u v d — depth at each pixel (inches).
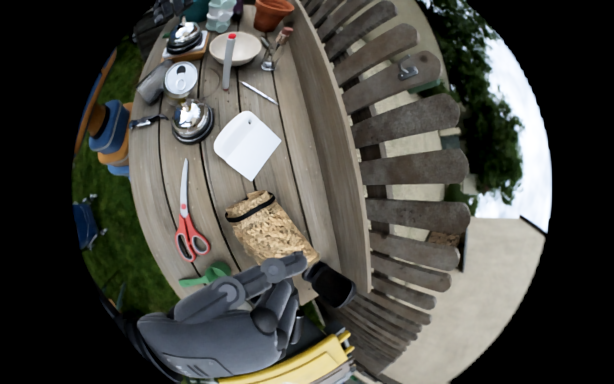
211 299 1.98
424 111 8.13
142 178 5.88
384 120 11.59
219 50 7.67
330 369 11.13
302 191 13.93
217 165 9.75
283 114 12.83
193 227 8.20
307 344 11.76
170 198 7.48
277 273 3.20
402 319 13.16
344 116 10.70
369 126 13.22
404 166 11.28
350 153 11.10
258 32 10.37
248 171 10.96
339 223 14.75
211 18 5.14
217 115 9.49
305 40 10.43
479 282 54.17
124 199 16.37
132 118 4.46
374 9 5.78
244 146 10.54
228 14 5.40
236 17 7.35
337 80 14.34
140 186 5.76
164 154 7.10
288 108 13.11
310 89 12.68
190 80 4.51
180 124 6.32
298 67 13.02
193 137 7.88
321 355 10.03
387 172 13.01
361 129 14.17
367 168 15.03
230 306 2.14
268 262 3.32
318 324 53.21
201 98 8.48
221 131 9.81
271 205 8.83
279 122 12.63
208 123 8.42
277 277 3.14
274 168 12.42
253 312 2.24
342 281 11.04
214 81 8.89
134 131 4.90
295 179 13.67
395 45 7.14
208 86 8.66
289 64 13.00
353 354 34.84
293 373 7.29
